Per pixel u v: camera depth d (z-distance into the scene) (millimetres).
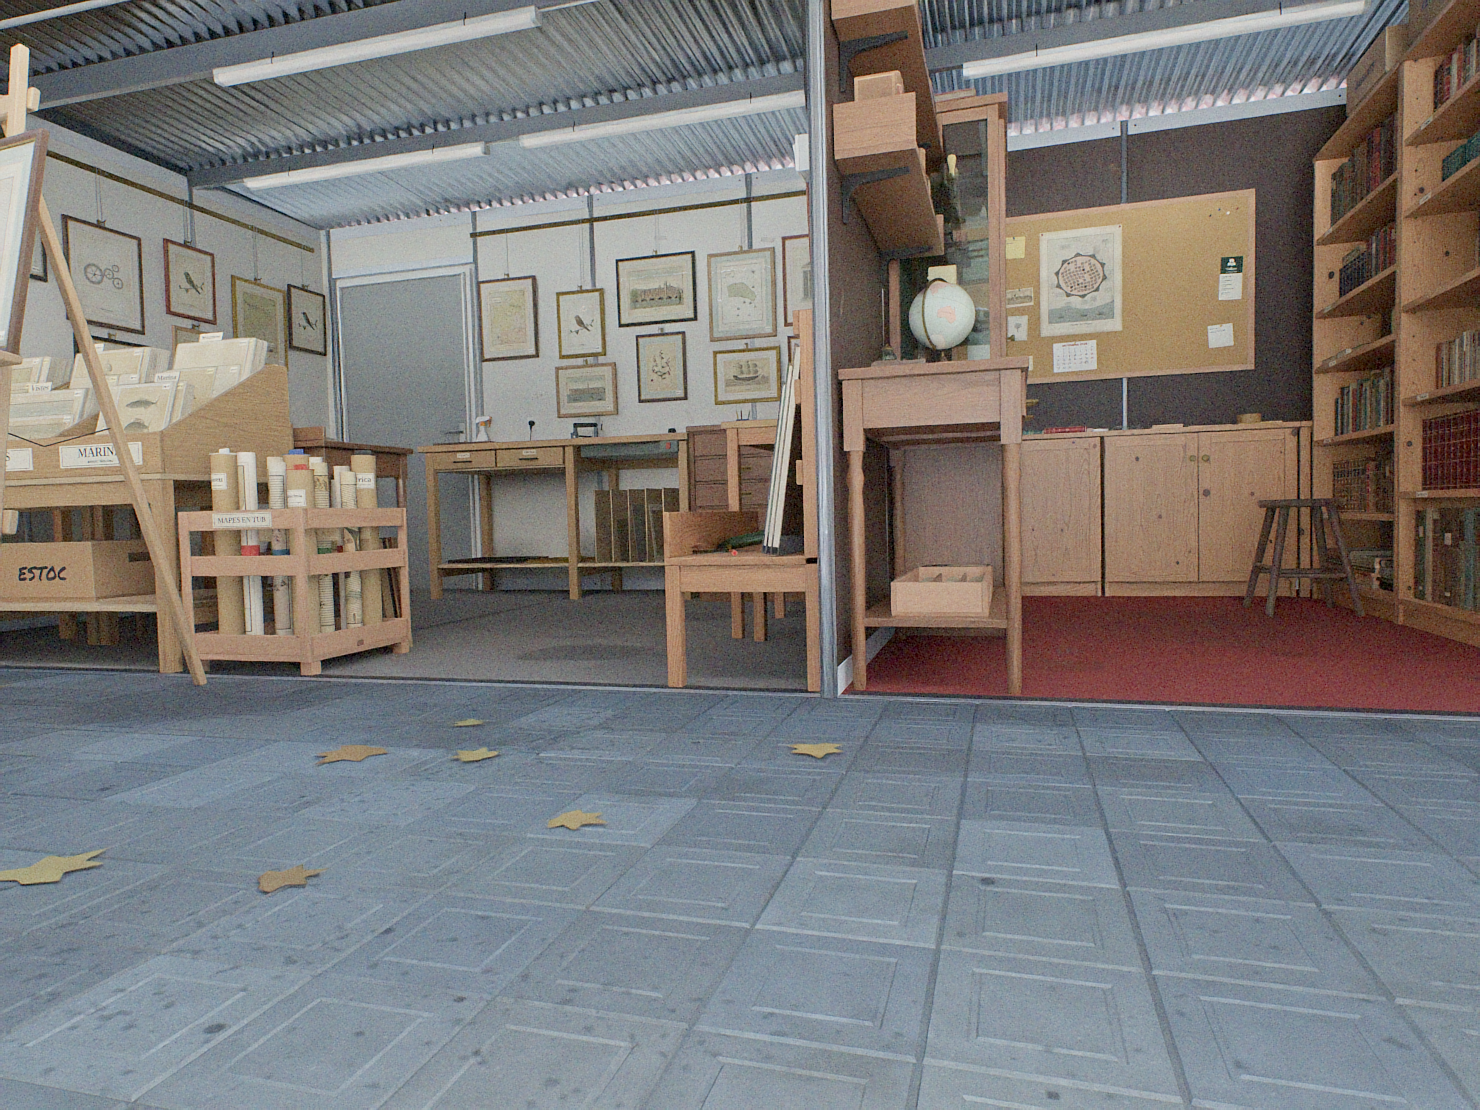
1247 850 1181
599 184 5449
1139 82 4309
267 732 1995
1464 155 2972
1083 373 4767
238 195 5483
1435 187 3126
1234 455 4230
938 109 3123
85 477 2895
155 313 4924
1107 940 948
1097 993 846
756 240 5252
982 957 917
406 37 3561
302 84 4215
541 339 5674
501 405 5777
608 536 5134
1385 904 1018
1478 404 3120
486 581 5784
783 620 3784
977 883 1097
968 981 872
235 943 995
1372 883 1074
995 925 987
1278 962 897
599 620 3959
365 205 5721
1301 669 2416
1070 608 3954
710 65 4114
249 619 2820
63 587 3085
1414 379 3169
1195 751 1652
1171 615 3624
